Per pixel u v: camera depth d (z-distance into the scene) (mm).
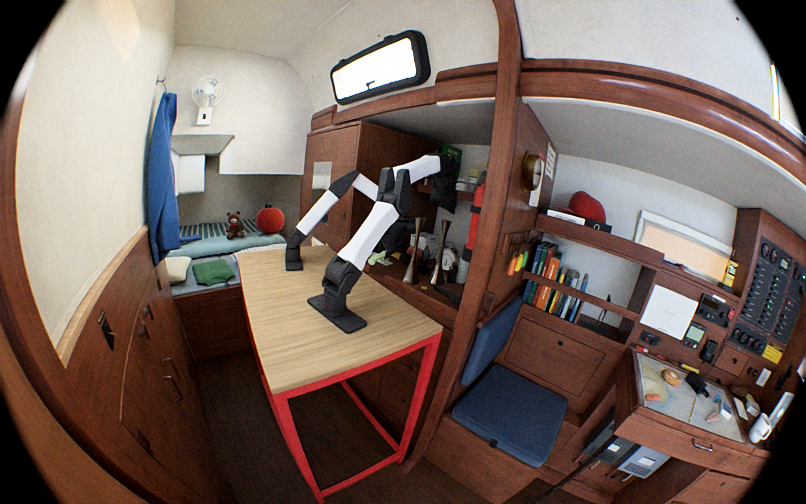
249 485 610
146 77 362
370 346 529
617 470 500
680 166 422
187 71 669
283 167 1314
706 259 471
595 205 747
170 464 241
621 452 469
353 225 1109
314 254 1072
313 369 429
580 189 956
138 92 342
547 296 922
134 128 400
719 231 409
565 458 719
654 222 674
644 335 625
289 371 409
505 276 775
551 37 372
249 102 1010
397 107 821
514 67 423
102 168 240
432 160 734
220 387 1095
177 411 482
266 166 1234
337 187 851
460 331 663
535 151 683
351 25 697
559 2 282
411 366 936
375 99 917
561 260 861
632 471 395
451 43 574
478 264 598
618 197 820
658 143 390
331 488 648
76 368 90
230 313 1356
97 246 243
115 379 196
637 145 490
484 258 583
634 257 614
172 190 719
